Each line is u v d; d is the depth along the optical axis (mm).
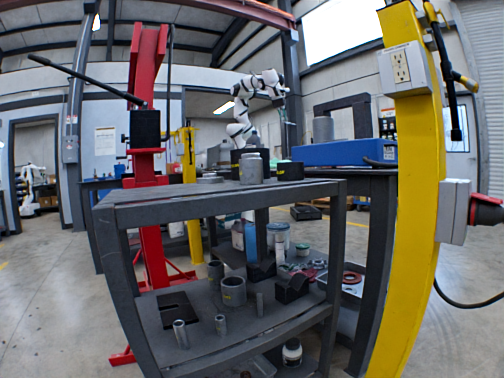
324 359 619
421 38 334
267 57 7081
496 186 2213
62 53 6230
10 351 481
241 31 8322
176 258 2194
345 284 1191
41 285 1266
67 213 3247
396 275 462
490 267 1219
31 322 795
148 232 841
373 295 660
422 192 402
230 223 2612
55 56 6051
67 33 5638
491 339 576
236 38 8730
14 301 911
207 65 10427
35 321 822
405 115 412
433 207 382
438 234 372
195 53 9986
